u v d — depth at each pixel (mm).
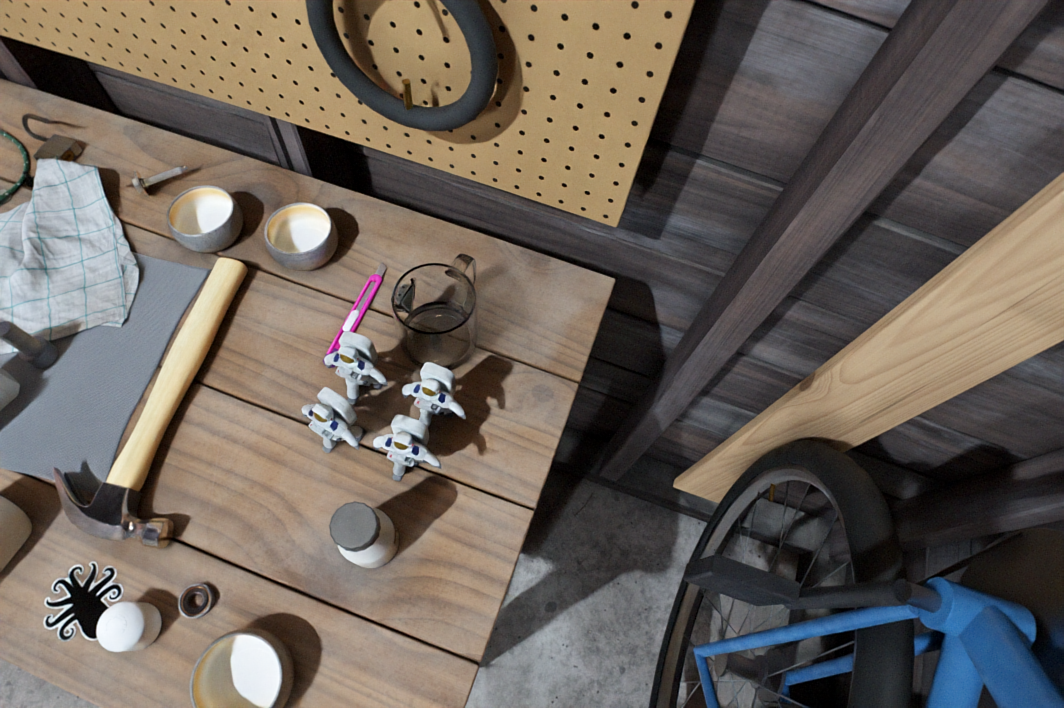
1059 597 418
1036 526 918
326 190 737
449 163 622
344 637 523
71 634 500
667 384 939
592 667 1336
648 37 425
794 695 1279
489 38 434
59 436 574
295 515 564
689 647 1371
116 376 606
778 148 598
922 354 618
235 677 495
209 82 632
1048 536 446
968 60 374
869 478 666
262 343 639
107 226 681
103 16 592
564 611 1383
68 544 532
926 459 1044
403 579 548
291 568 543
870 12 454
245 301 660
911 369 647
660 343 1012
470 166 615
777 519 1452
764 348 919
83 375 603
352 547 462
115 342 623
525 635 1353
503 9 444
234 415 601
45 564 523
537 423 628
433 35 486
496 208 843
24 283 628
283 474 580
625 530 1479
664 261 820
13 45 737
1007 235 455
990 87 470
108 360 613
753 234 702
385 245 708
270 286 671
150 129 757
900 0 438
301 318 657
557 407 638
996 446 933
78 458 566
